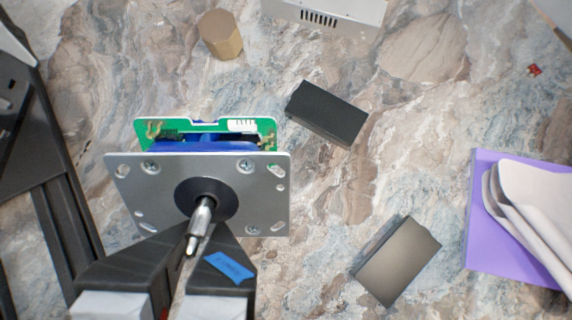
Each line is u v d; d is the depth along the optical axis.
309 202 0.382
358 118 0.380
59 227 0.347
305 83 0.392
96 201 0.387
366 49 0.429
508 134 0.397
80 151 0.402
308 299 0.356
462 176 0.386
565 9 0.413
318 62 0.425
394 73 0.420
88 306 0.090
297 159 0.394
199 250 0.371
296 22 0.438
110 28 0.443
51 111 0.408
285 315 0.353
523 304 0.351
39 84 0.412
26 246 0.375
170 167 0.141
